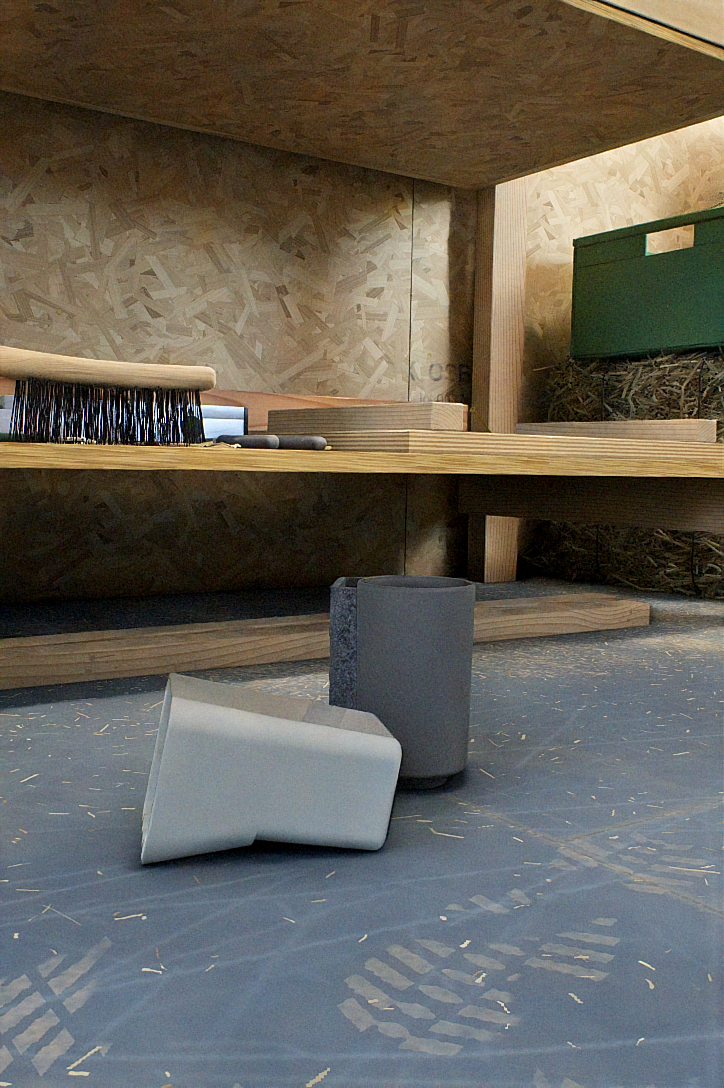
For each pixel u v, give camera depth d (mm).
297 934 427
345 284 1606
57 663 886
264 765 495
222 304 1493
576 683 933
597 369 1741
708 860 517
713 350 1596
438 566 1749
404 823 561
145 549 1454
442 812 580
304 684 906
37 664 877
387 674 603
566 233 1858
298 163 1545
